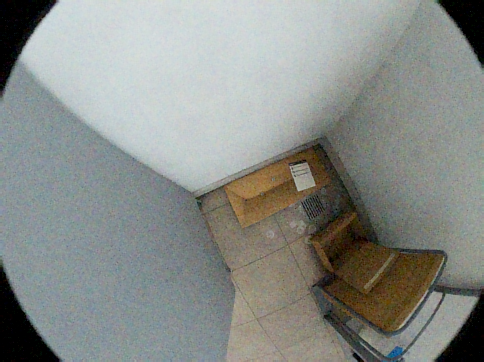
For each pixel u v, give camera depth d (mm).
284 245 631
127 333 60
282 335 485
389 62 227
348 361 279
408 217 361
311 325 498
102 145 151
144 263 154
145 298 117
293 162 725
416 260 265
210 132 317
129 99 147
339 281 524
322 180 702
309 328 492
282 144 582
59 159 69
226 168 557
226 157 471
